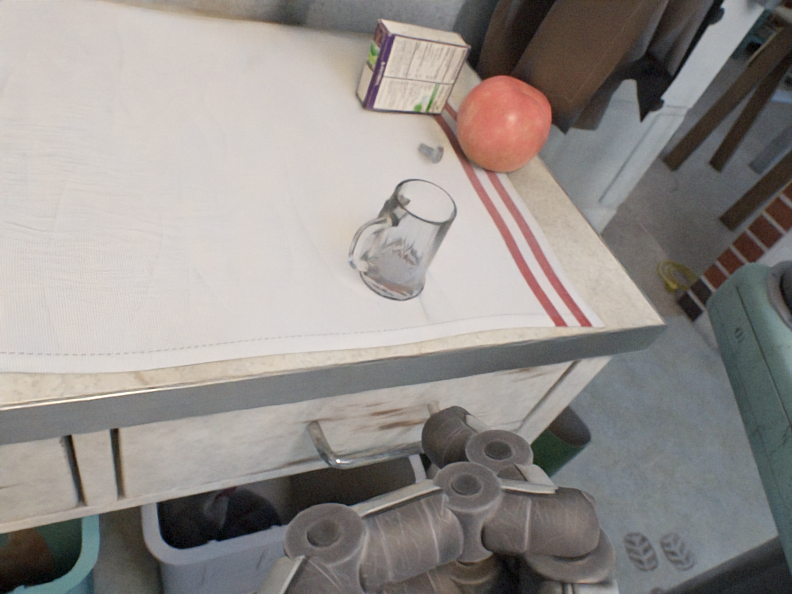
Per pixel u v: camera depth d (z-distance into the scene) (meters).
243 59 0.538
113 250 0.346
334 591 0.113
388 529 0.124
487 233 0.470
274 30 0.595
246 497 1.100
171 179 0.402
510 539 0.127
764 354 0.533
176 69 0.495
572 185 1.003
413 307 0.388
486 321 0.400
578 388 0.542
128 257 0.346
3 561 0.925
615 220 2.295
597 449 1.495
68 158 0.386
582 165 0.971
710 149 3.084
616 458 1.494
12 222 0.338
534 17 0.642
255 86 0.514
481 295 0.417
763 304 0.560
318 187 0.445
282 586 0.112
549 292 0.442
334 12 0.632
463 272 0.428
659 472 1.505
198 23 0.558
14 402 0.272
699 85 0.918
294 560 0.118
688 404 1.710
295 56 0.571
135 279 0.336
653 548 1.348
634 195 2.483
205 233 0.378
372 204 0.451
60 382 0.284
